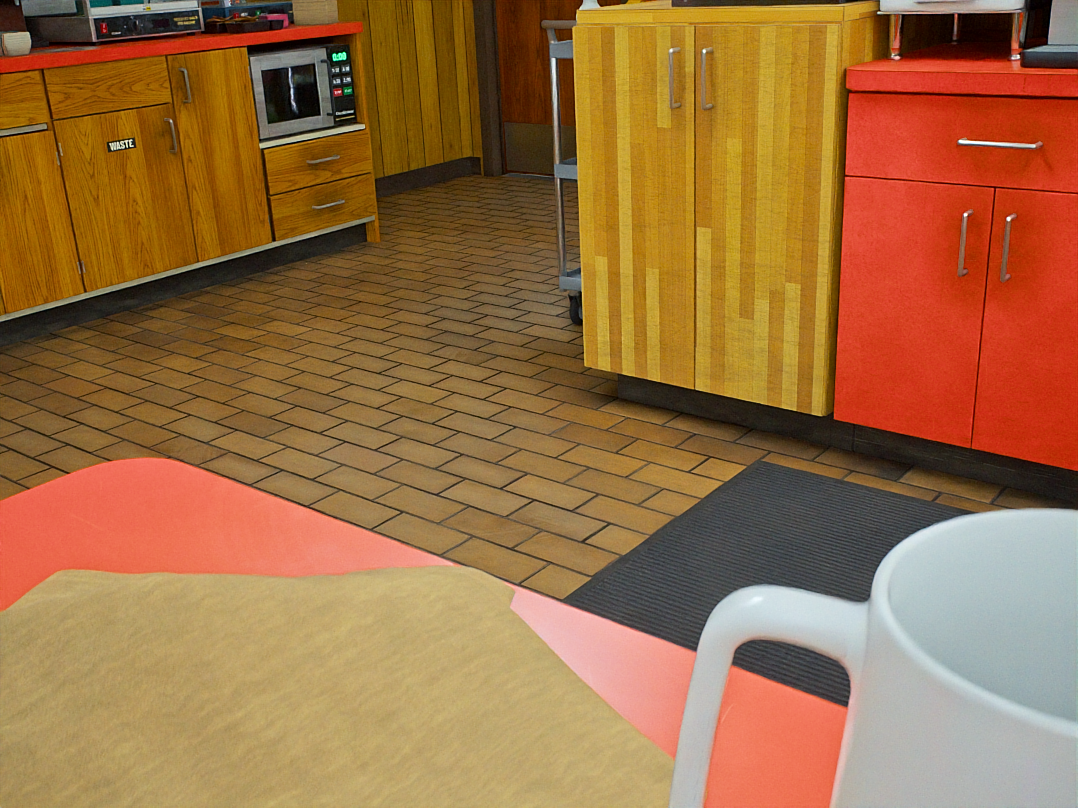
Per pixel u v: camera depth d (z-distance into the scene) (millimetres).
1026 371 2319
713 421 2929
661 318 2846
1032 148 2147
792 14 2415
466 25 6126
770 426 2837
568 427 2941
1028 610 268
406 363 3472
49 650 368
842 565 2216
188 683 369
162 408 3220
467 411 3080
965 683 202
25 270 3770
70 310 4006
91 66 3811
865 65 2394
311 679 384
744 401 2863
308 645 390
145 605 372
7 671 368
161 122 4049
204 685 370
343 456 2841
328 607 400
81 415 3201
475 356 3500
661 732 397
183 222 4195
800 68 2420
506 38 6078
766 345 2681
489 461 2768
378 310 4015
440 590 423
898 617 250
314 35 4477
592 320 2986
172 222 4160
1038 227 2218
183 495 596
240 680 375
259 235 4468
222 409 3188
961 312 2365
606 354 2991
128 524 568
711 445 2789
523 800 355
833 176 2455
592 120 2792
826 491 2516
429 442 2896
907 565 248
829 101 2403
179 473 623
